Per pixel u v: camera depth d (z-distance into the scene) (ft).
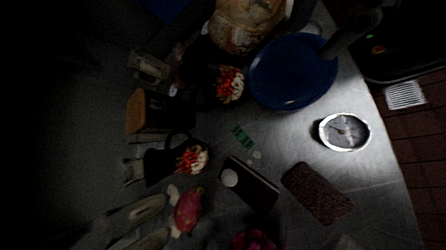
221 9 0.742
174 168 0.710
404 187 0.427
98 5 0.974
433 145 1.767
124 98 1.388
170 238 1.211
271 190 0.629
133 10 1.076
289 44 0.479
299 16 0.274
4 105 0.684
